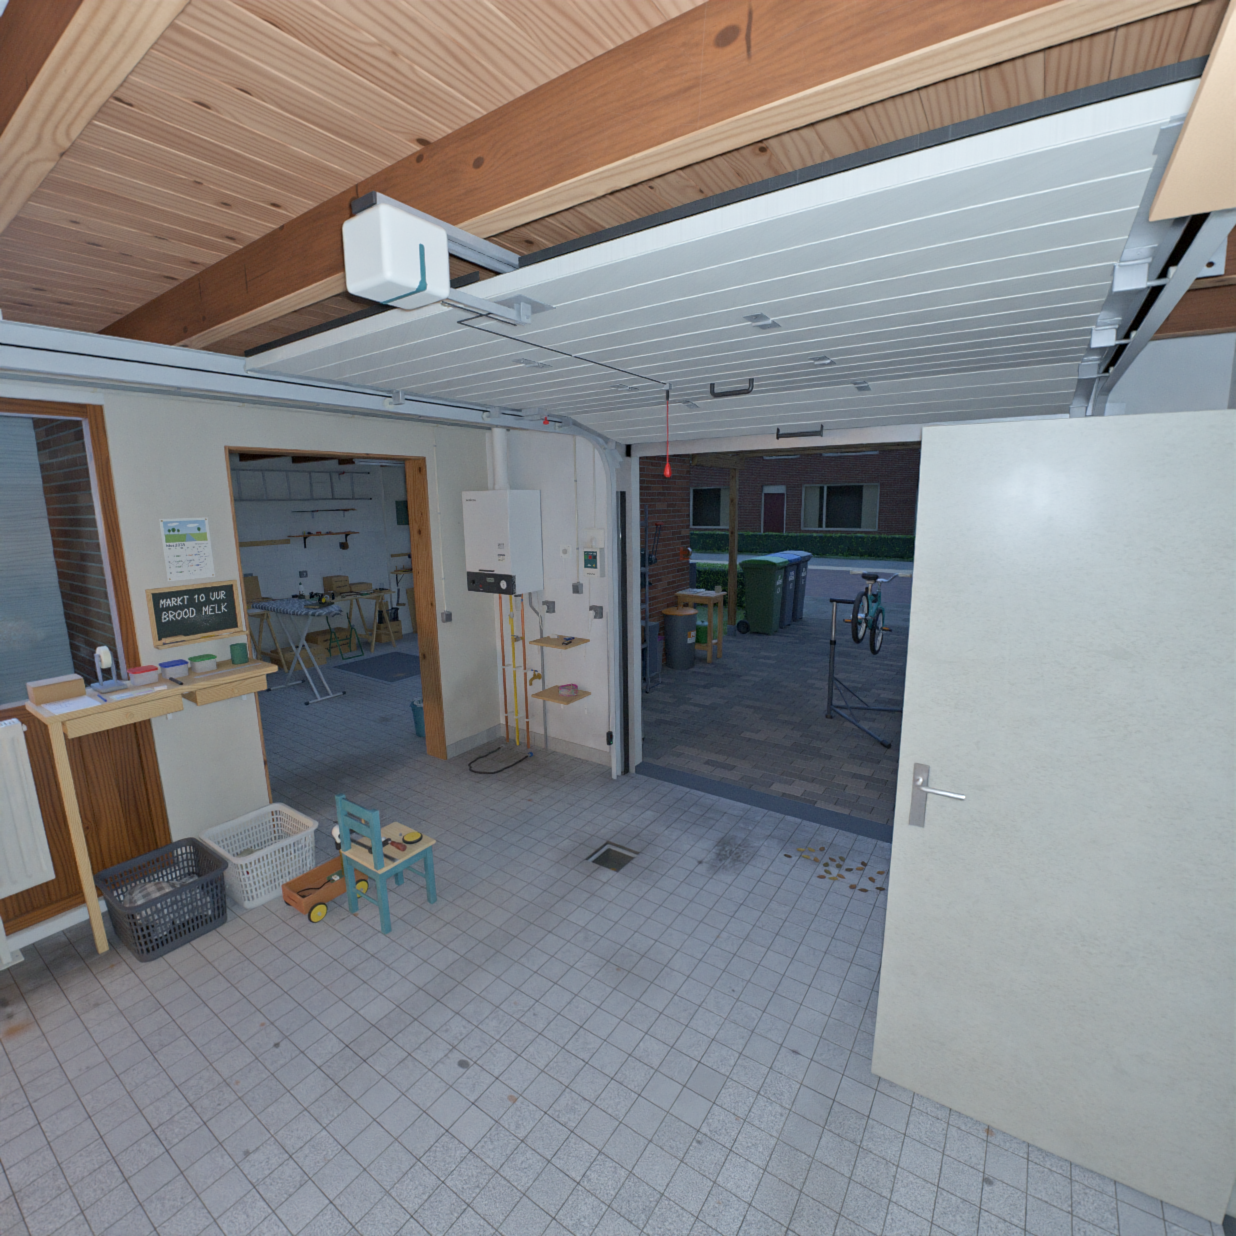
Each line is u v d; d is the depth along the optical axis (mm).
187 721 2954
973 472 1491
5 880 2327
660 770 4159
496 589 4123
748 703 5507
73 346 1596
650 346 1745
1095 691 1416
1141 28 841
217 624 3023
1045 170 795
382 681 6334
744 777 4034
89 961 2393
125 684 2586
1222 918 1336
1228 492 1228
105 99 731
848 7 721
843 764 4211
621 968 2378
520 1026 2109
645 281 1222
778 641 7896
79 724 2328
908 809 1708
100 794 2709
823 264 1138
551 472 4123
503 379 2187
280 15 815
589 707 4261
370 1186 1584
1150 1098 1466
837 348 1783
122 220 1393
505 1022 2127
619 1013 2162
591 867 3056
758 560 8067
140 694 2510
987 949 1642
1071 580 1411
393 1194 1566
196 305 1771
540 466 4170
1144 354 2331
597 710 4224
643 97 889
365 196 1003
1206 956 1363
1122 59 907
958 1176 1582
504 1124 1760
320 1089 1866
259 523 6942
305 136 1104
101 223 1402
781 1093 1844
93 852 2701
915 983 1771
